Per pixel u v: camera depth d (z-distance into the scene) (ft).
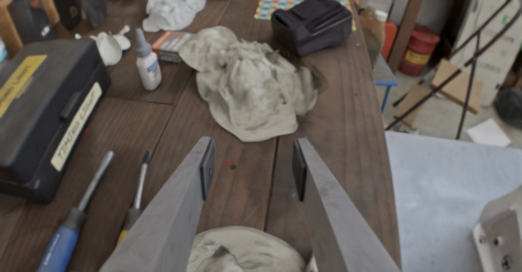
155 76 1.239
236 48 1.331
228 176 0.990
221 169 1.008
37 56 1.024
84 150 1.038
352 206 0.281
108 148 1.051
